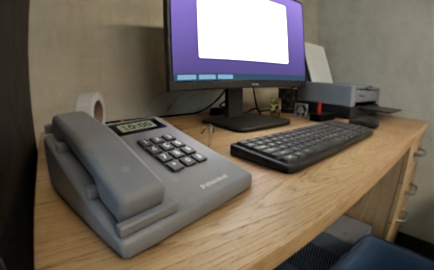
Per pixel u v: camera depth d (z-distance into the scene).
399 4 0.969
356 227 0.810
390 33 1.044
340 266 0.497
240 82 0.653
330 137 0.497
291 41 0.772
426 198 1.007
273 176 0.346
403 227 1.112
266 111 1.026
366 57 1.176
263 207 0.260
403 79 1.041
